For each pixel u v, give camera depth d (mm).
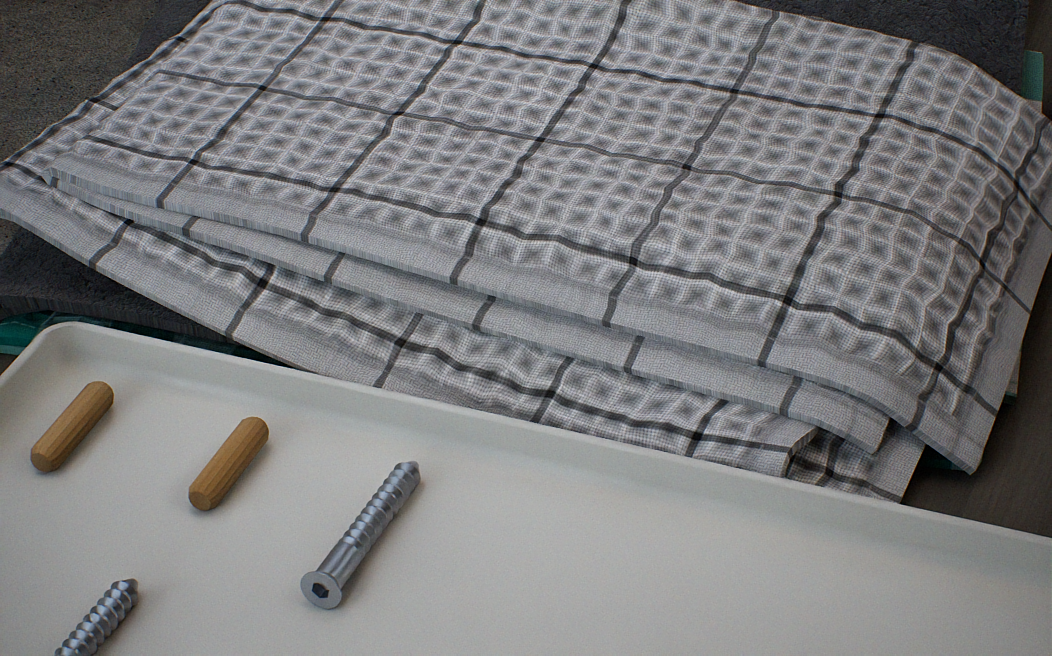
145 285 671
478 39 743
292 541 622
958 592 602
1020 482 639
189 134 706
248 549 620
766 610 599
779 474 622
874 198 673
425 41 743
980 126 709
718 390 640
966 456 637
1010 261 682
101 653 593
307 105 717
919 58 724
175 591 609
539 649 591
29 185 689
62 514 632
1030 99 747
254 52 740
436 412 643
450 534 623
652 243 663
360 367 658
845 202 672
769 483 617
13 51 2425
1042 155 717
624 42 739
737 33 738
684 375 644
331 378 653
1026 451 649
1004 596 601
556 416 646
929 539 609
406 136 703
